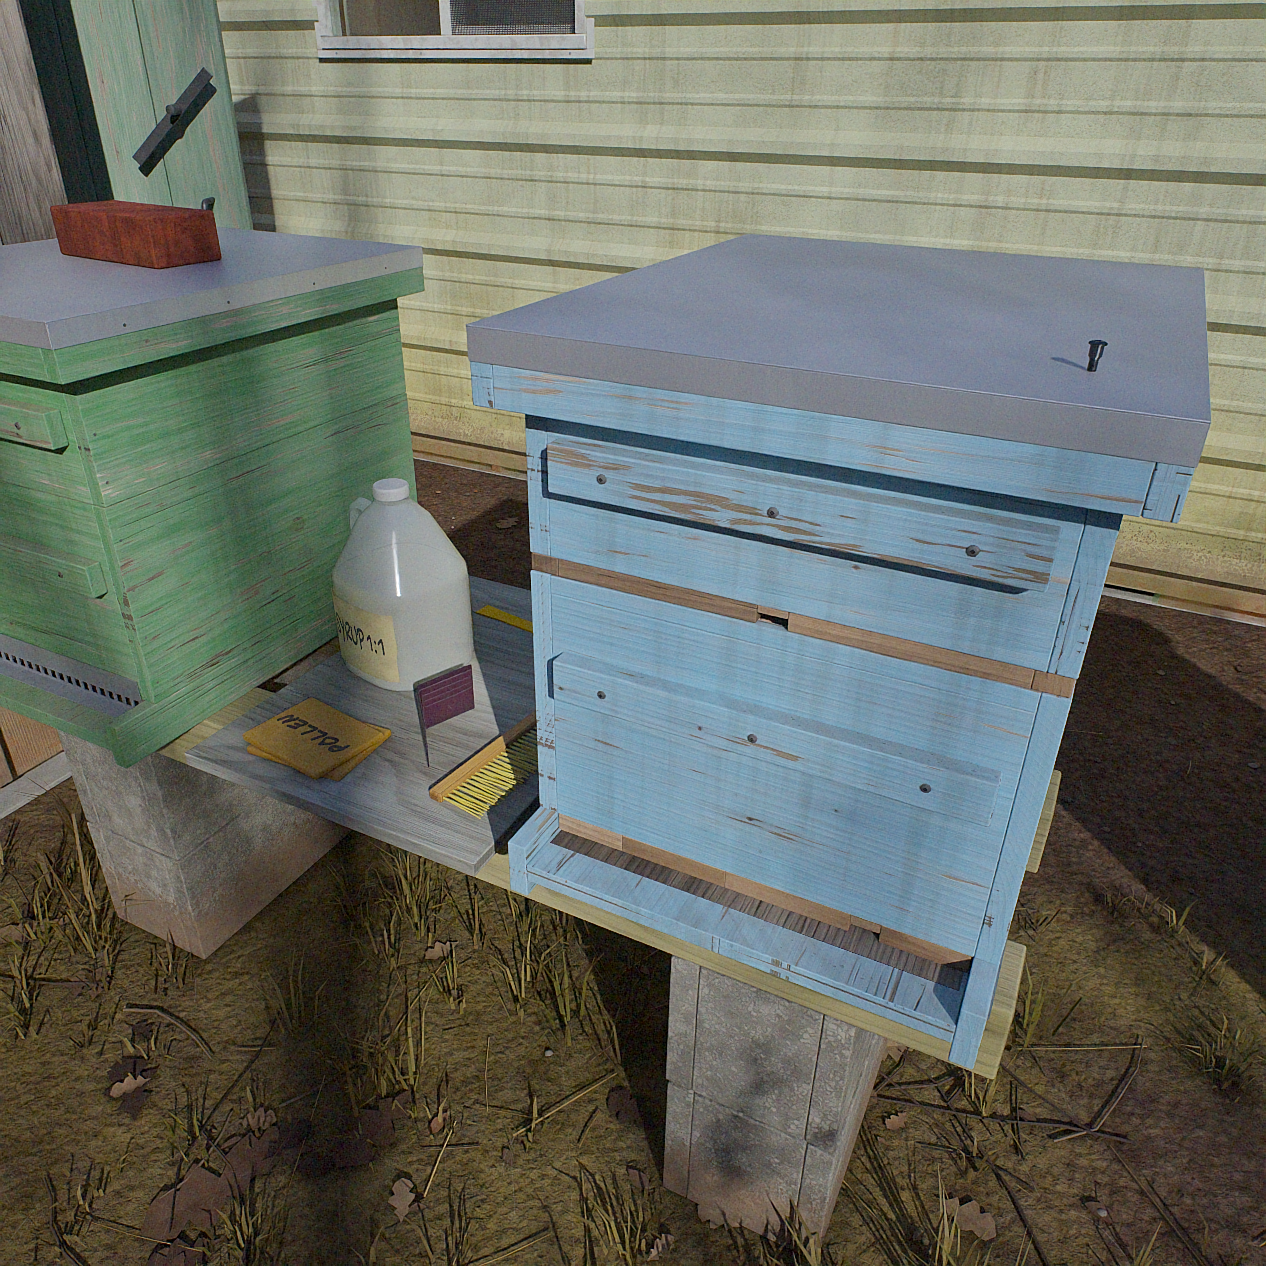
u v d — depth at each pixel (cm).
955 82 227.4
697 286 83.5
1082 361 62.1
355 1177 120.6
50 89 196.0
